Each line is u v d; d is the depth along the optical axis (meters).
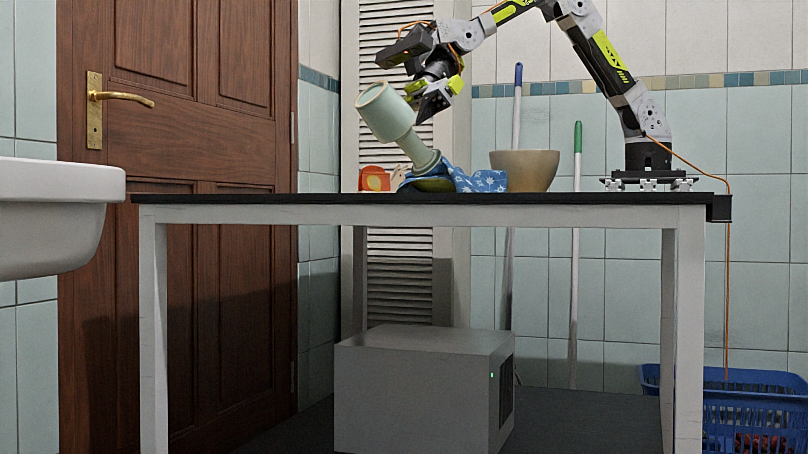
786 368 2.445
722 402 2.170
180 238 1.787
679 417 1.084
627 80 1.448
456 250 2.571
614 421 1.892
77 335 1.455
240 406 2.064
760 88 2.455
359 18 2.612
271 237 2.233
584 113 2.643
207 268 1.894
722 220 1.097
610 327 2.628
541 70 2.690
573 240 2.586
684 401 1.081
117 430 1.582
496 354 1.610
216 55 1.942
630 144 1.483
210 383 1.912
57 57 1.392
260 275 2.166
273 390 2.251
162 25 1.710
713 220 1.101
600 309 2.638
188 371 1.836
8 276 0.857
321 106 2.536
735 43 2.477
